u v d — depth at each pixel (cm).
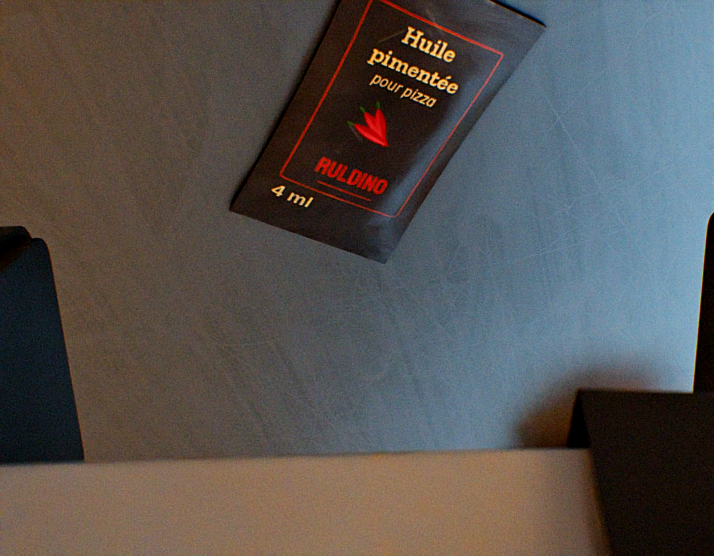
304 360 26.4
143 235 23.0
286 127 20.9
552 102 21.1
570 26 19.8
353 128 20.6
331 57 19.7
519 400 28.1
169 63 19.9
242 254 23.6
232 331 25.5
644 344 26.7
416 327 25.8
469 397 27.9
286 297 24.7
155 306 24.7
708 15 19.8
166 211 22.6
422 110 20.4
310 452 29.3
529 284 24.9
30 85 20.1
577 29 19.9
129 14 19.1
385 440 29.1
